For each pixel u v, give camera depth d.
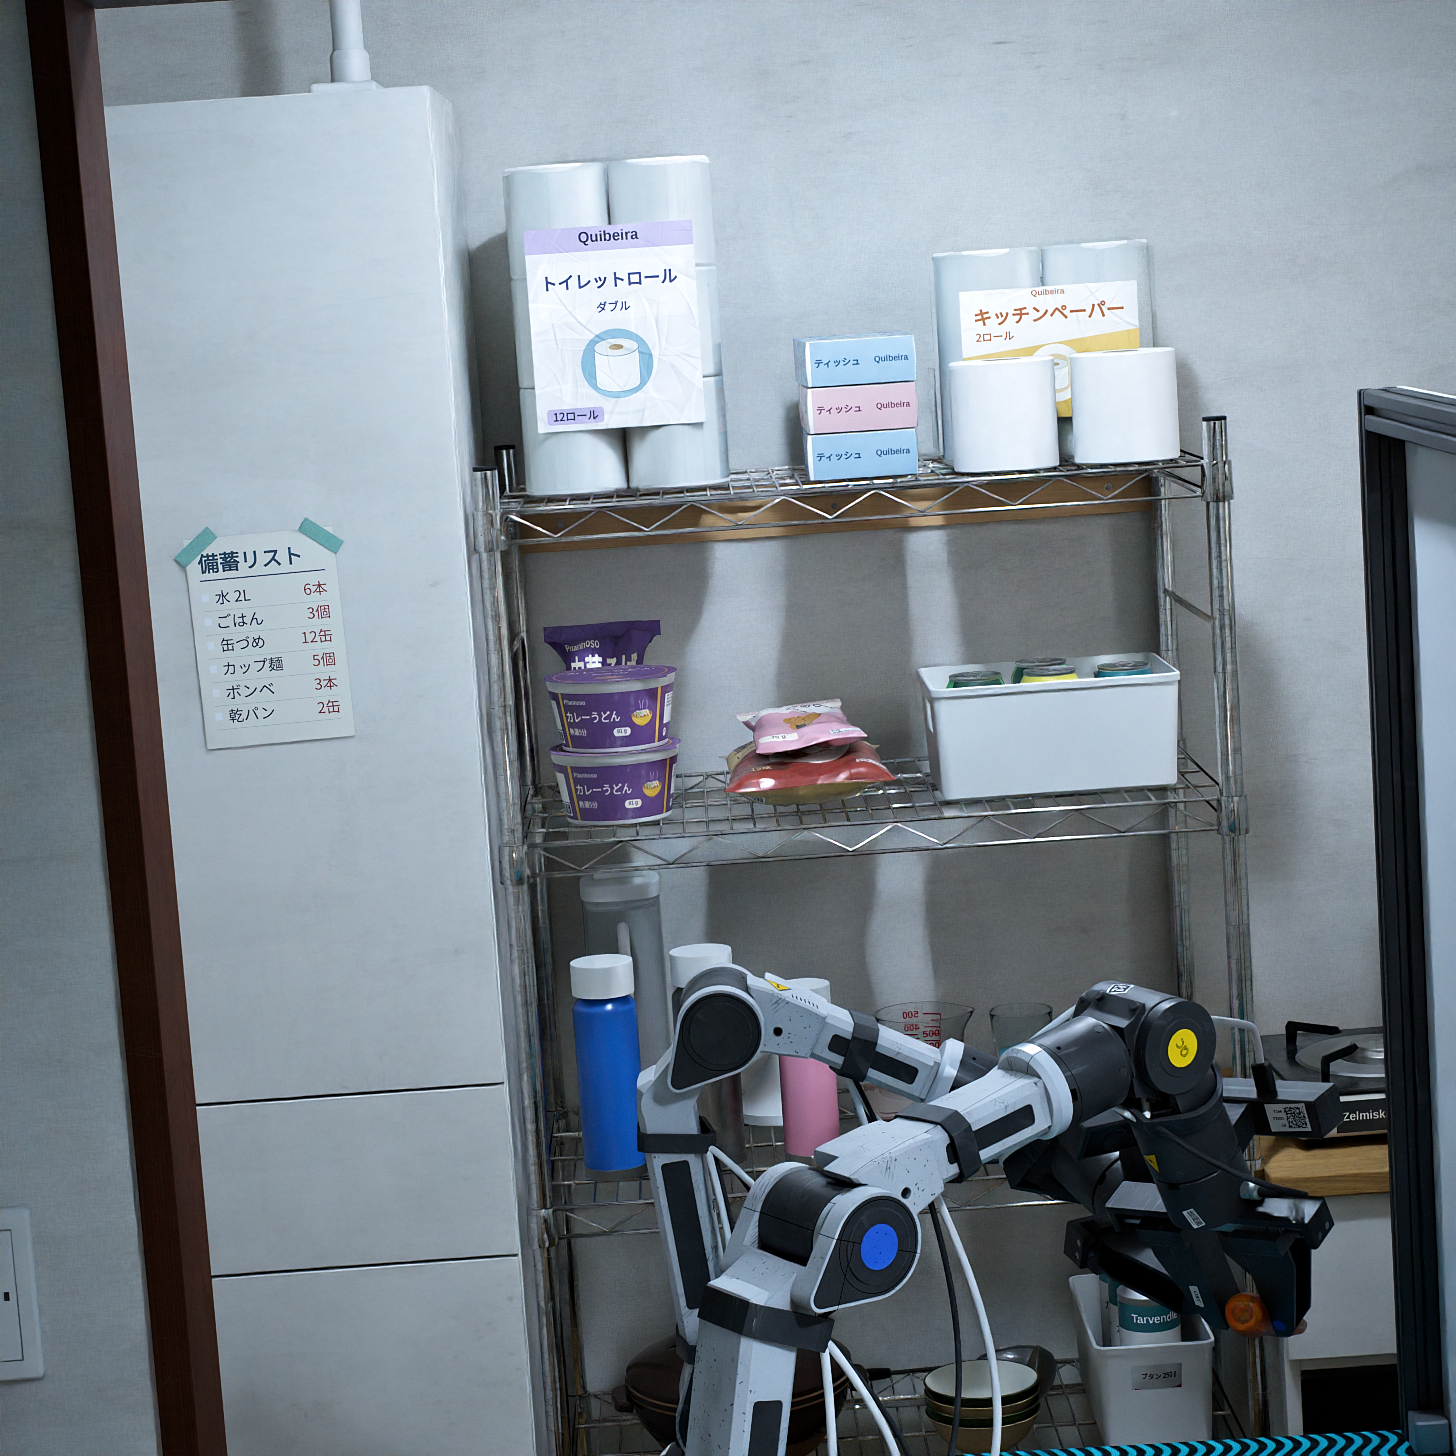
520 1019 3.380
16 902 2.214
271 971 3.345
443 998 3.351
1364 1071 3.528
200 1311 2.307
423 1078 3.362
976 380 3.355
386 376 3.265
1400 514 2.510
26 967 2.220
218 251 3.245
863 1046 2.330
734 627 3.765
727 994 2.307
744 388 3.728
